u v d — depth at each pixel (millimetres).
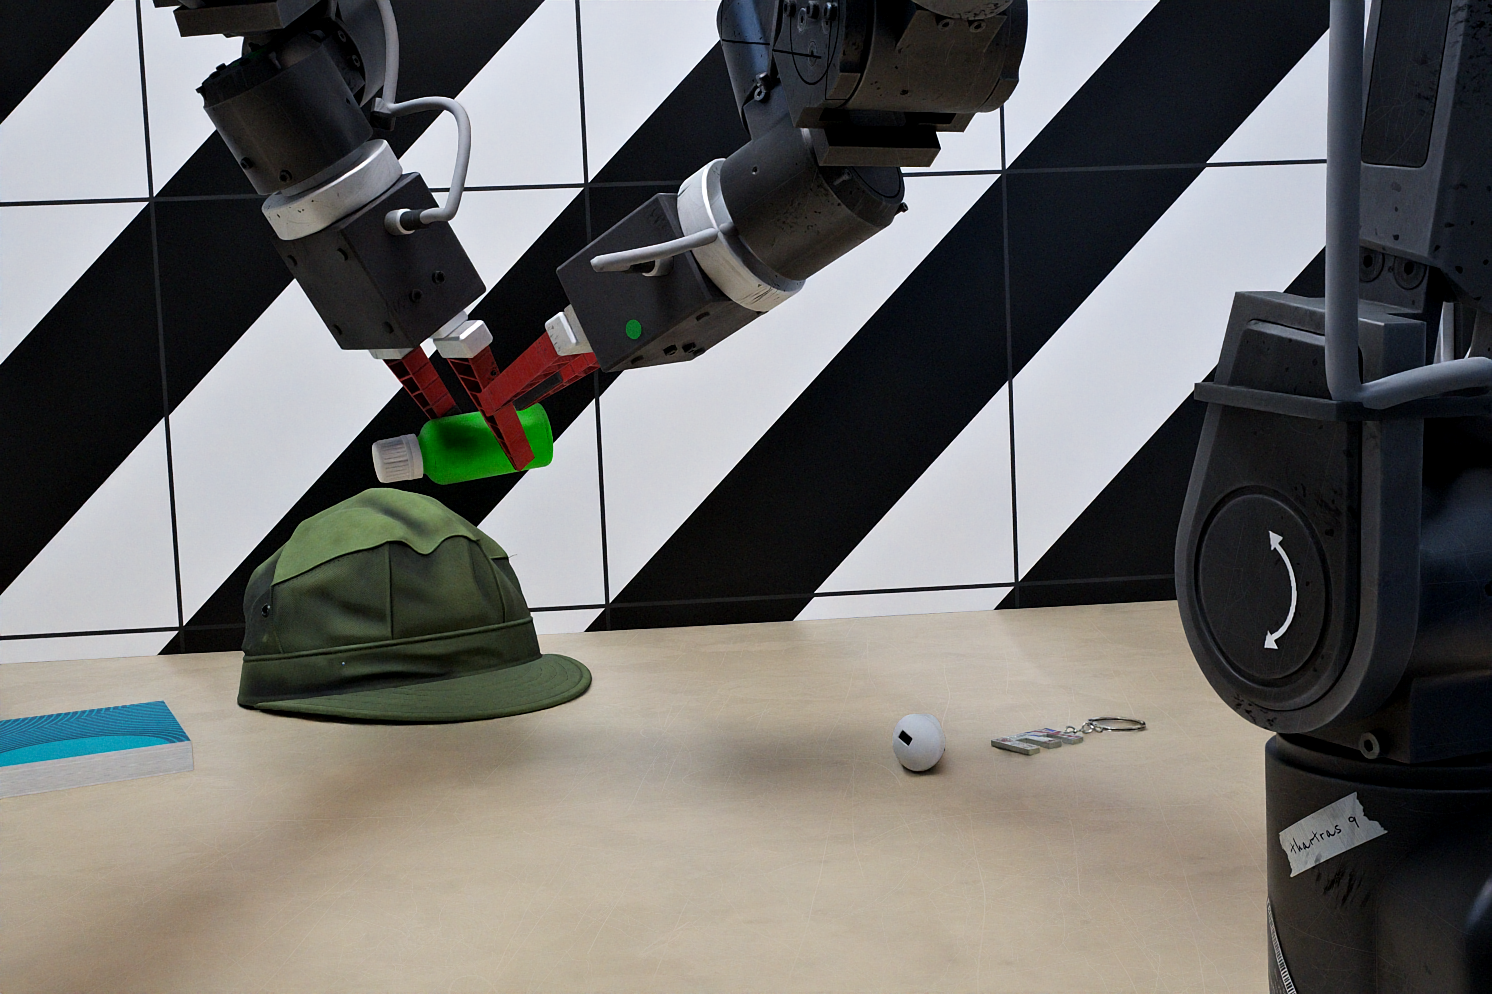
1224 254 1164
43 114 1091
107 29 1090
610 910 514
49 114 1091
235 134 636
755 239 581
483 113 1114
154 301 1105
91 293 1101
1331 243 264
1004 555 1166
